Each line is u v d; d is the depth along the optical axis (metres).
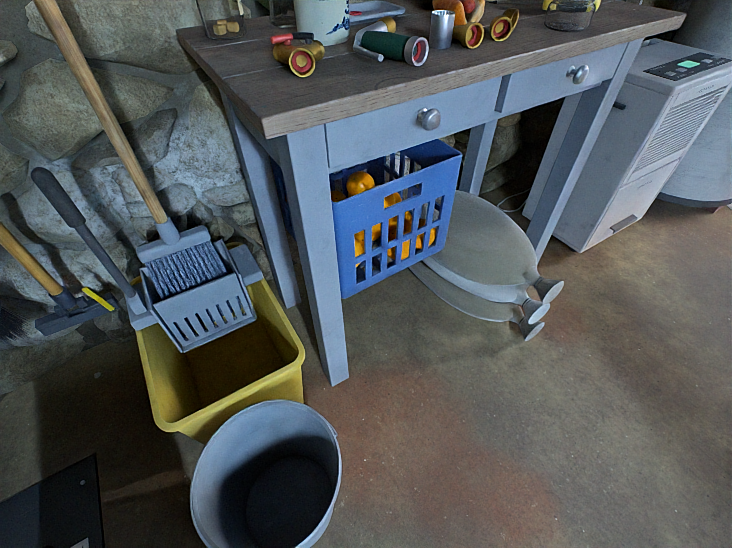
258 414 0.743
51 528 0.795
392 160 1.022
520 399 0.986
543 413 0.959
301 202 0.559
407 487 0.843
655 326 1.145
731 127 1.260
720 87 1.049
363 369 1.051
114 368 1.060
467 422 0.944
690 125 1.125
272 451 0.850
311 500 0.822
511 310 1.107
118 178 0.824
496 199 1.618
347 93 0.456
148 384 0.735
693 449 0.895
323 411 0.967
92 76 0.554
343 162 0.556
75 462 0.886
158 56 0.723
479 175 1.309
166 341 0.967
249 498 0.826
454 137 1.365
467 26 0.555
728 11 1.139
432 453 0.893
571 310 1.191
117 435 0.929
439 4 0.672
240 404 0.766
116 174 0.832
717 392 0.995
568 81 0.724
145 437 0.925
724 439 0.910
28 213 0.773
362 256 0.805
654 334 1.125
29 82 0.657
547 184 1.046
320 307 0.753
